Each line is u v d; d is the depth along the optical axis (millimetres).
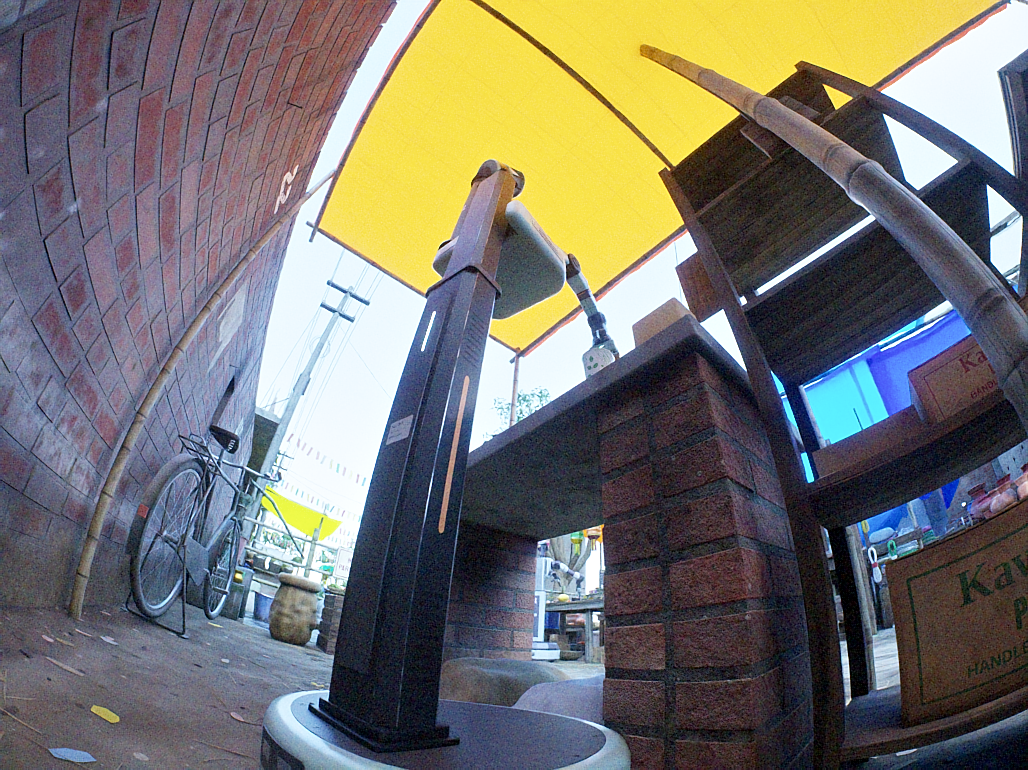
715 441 538
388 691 263
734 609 400
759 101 500
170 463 1017
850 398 3315
